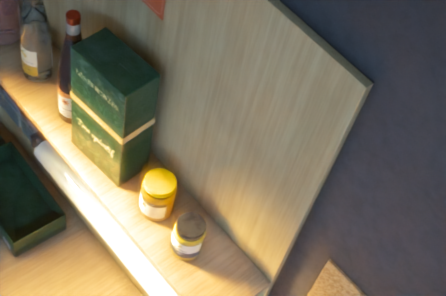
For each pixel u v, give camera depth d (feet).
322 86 3.749
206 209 5.476
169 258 5.209
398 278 4.135
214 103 4.659
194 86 4.753
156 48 4.904
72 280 7.586
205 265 5.221
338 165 4.070
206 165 5.143
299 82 3.881
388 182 3.807
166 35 4.722
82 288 7.551
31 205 8.020
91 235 7.929
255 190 4.778
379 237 4.092
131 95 4.674
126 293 7.595
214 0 4.127
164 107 5.221
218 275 5.190
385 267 4.182
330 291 4.726
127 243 6.272
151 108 5.016
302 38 3.692
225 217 5.296
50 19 6.059
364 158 3.866
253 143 4.524
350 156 3.950
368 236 4.168
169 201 5.189
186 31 4.511
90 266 7.711
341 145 3.921
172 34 4.658
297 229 4.611
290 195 4.477
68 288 7.527
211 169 5.113
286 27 3.749
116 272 7.717
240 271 5.237
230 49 4.234
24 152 8.427
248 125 4.471
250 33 4.011
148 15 4.779
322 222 4.466
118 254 6.290
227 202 5.162
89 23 5.521
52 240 7.821
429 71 3.234
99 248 7.852
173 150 5.436
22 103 5.818
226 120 4.644
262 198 4.757
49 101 5.873
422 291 4.021
